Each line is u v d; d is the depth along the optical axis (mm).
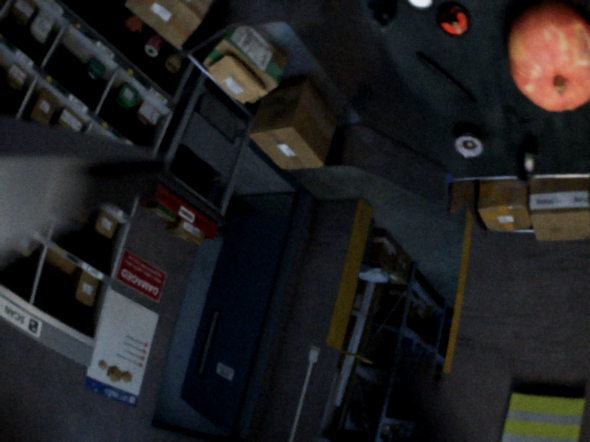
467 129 732
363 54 755
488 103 652
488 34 517
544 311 1819
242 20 739
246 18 727
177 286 2402
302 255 3368
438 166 940
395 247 3699
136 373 2123
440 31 546
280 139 1132
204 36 895
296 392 2853
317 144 1147
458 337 2174
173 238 2383
